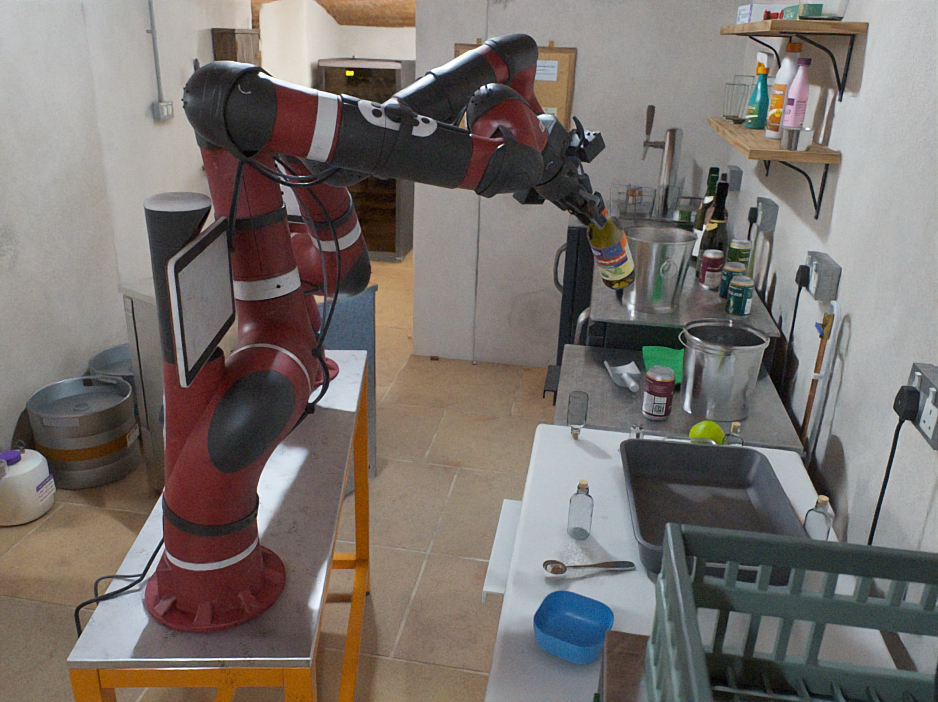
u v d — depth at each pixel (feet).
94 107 10.551
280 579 4.009
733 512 4.518
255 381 3.494
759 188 9.368
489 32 11.753
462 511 9.384
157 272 3.276
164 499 3.683
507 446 10.915
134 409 10.544
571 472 4.890
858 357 5.485
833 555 2.036
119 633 3.665
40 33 9.421
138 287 8.595
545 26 11.585
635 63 11.551
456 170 3.481
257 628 3.725
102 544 8.564
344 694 6.156
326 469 5.100
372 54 19.865
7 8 8.871
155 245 3.227
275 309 3.948
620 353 7.052
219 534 3.619
